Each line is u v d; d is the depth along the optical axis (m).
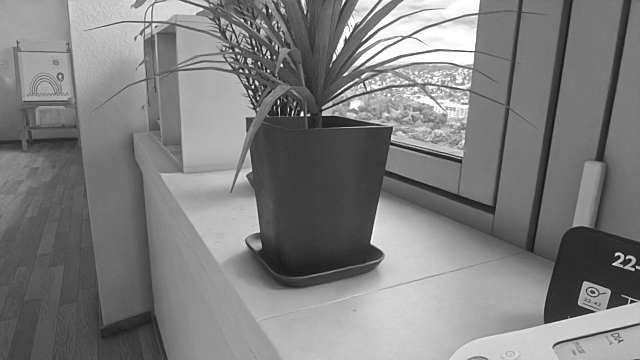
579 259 0.292
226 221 0.567
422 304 0.372
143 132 1.369
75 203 2.848
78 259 2.005
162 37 1.004
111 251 1.385
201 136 0.827
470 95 0.554
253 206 0.634
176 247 0.844
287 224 0.387
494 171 0.532
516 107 0.493
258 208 0.458
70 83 4.769
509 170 0.511
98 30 1.223
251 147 0.441
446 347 0.312
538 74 0.464
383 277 0.421
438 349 0.310
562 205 0.454
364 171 0.400
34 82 4.601
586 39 0.413
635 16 0.373
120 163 1.347
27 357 1.301
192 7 1.395
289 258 0.399
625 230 0.400
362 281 0.411
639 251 0.266
